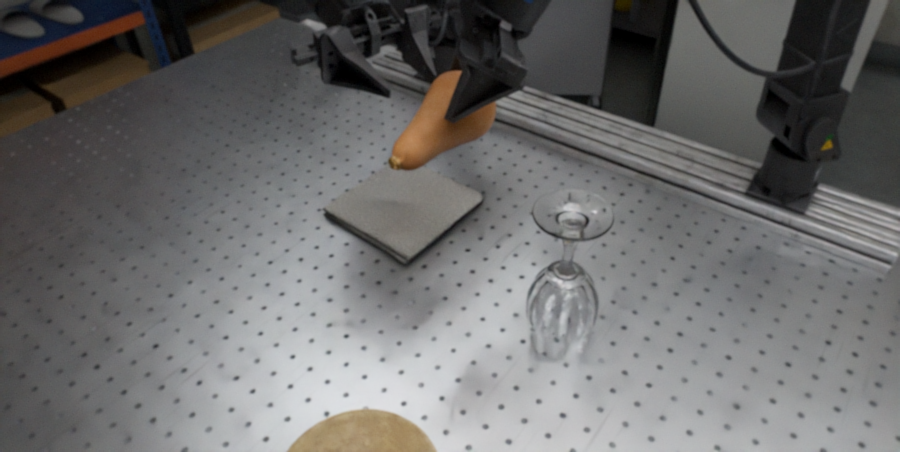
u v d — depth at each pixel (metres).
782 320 0.647
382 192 0.809
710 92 1.780
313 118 0.988
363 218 0.769
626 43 2.879
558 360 0.617
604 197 0.814
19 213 0.819
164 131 0.968
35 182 0.872
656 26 2.629
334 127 0.963
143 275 0.724
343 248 0.751
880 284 0.682
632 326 0.647
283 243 0.761
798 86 0.645
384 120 0.975
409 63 0.671
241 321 0.666
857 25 0.602
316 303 0.684
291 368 0.618
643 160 0.823
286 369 0.617
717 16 1.655
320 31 0.611
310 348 0.636
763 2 1.575
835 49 0.613
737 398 0.578
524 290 0.691
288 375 0.611
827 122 0.652
